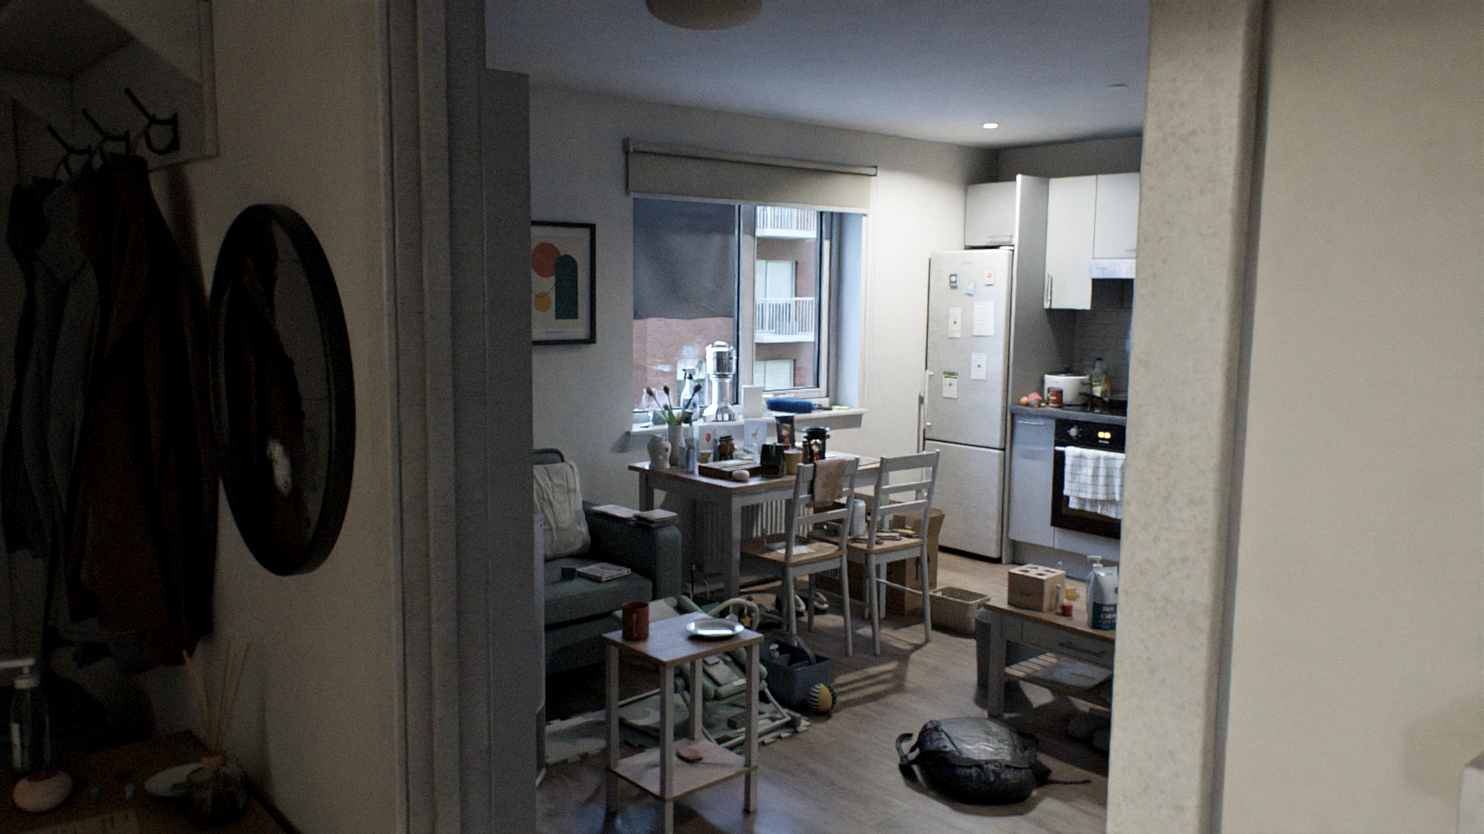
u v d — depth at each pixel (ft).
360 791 4.669
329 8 4.347
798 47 13.060
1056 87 15.527
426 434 4.178
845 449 20.723
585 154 16.501
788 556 14.948
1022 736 13.015
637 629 10.683
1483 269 1.498
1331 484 1.661
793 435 18.076
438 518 4.200
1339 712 1.676
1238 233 1.702
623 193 16.999
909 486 15.884
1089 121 18.699
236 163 5.308
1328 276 1.644
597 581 14.033
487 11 11.504
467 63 4.140
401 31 3.969
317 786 5.057
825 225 20.663
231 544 5.787
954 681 14.783
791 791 11.535
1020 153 22.397
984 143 21.717
